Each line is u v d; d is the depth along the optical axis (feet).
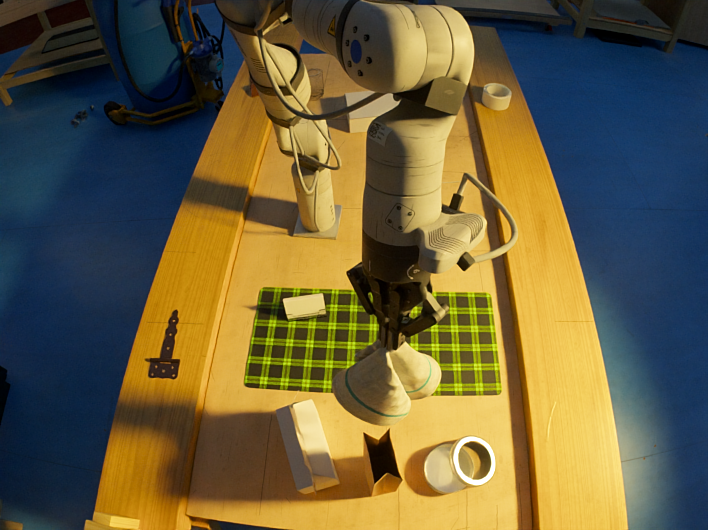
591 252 6.082
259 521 2.420
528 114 4.559
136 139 7.868
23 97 9.494
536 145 4.245
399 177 1.154
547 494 2.380
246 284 3.449
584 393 2.755
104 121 8.340
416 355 1.855
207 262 3.461
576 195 6.758
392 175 1.156
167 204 6.791
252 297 3.379
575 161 7.246
